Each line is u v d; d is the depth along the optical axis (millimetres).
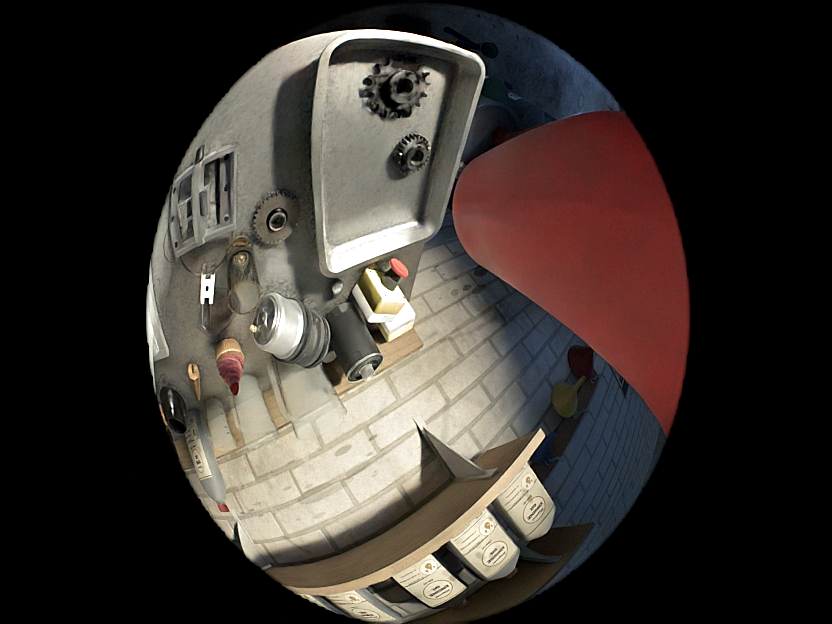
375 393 579
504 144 61
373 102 200
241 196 185
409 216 398
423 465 512
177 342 197
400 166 291
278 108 142
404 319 512
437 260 876
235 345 304
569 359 759
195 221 134
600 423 653
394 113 233
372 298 414
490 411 616
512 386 671
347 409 542
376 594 276
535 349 764
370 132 238
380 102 204
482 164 72
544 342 791
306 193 250
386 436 530
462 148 297
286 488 393
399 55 162
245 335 327
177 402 204
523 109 932
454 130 282
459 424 583
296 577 175
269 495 364
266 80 99
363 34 99
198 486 227
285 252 289
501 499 346
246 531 258
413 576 245
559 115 1631
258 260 263
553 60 869
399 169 310
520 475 365
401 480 482
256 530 281
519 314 831
